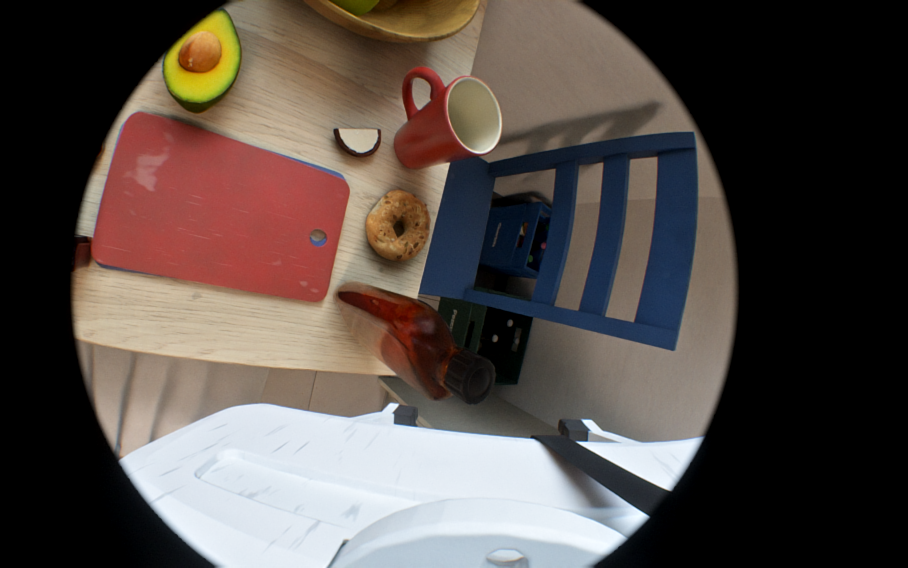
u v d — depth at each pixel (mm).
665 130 616
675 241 469
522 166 731
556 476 66
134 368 462
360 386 1216
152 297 254
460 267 814
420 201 361
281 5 269
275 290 306
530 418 1176
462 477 68
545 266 666
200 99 221
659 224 496
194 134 248
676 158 463
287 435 87
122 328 242
